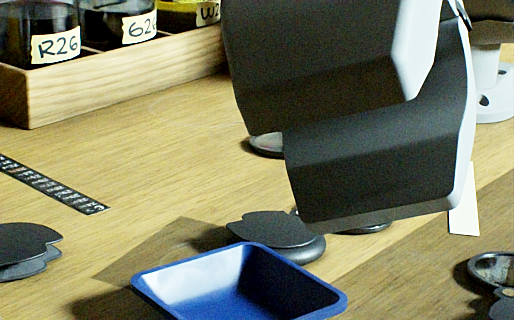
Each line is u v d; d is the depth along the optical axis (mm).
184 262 537
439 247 615
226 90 887
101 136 765
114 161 719
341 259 593
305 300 525
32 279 553
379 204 391
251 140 759
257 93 352
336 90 345
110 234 609
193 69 904
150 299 499
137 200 658
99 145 747
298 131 431
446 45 421
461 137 394
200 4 910
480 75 842
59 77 778
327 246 609
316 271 578
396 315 536
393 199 389
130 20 845
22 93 761
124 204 651
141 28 854
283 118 354
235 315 526
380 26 346
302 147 423
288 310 528
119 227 619
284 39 361
